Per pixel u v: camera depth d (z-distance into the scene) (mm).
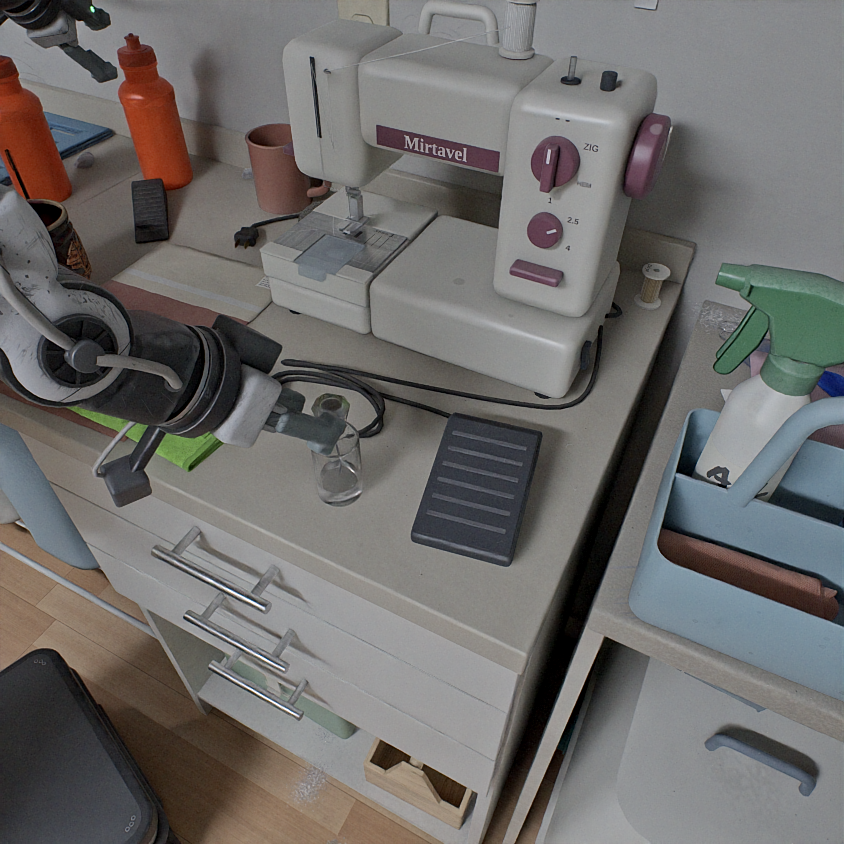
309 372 678
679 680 959
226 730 1315
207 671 1274
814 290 412
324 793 1237
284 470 596
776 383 458
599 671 1229
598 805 881
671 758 884
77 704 1104
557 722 727
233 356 400
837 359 433
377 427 628
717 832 824
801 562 515
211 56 943
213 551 686
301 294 720
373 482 588
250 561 656
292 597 665
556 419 646
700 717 922
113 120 1090
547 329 614
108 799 1005
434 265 688
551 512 567
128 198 952
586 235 555
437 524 524
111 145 1077
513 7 537
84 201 945
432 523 525
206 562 717
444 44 590
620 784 865
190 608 850
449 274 676
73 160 1037
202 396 383
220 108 994
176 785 1244
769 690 485
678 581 464
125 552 827
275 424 431
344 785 1247
